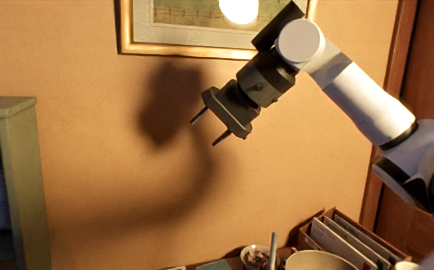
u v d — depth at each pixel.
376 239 0.793
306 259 0.737
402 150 0.411
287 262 0.691
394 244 1.021
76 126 0.677
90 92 0.669
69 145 0.682
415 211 0.946
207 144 0.796
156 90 0.717
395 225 1.015
